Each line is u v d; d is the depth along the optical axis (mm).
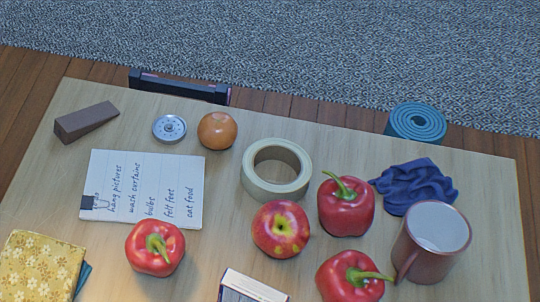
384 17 2338
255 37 2313
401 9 2359
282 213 915
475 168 1026
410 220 912
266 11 2401
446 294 895
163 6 2457
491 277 907
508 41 2220
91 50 2325
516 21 2281
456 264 923
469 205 983
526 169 1886
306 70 2193
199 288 924
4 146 2069
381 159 1049
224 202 1015
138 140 1107
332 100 2100
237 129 1067
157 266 888
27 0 2533
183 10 2434
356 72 2172
